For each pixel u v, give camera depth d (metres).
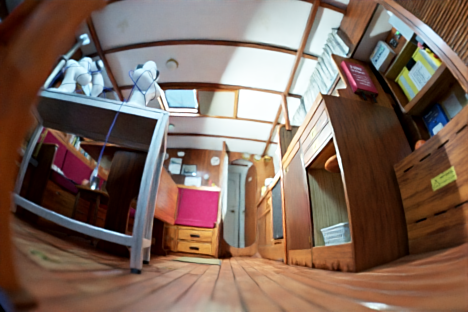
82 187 1.061
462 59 0.349
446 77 0.661
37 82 0.115
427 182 0.554
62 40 0.137
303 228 1.135
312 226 1.030
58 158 1.355
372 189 0.742
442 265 0.242
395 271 0.397
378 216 0.679
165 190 1.482
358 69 1.143
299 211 1.241
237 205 4.228
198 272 0.812
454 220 0.376
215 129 3.084
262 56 1.869
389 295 0.230
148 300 0.275
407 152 0.887
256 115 2.732
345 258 0.641
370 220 0.668
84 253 0.543
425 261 0.358
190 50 1.799
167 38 1.633
